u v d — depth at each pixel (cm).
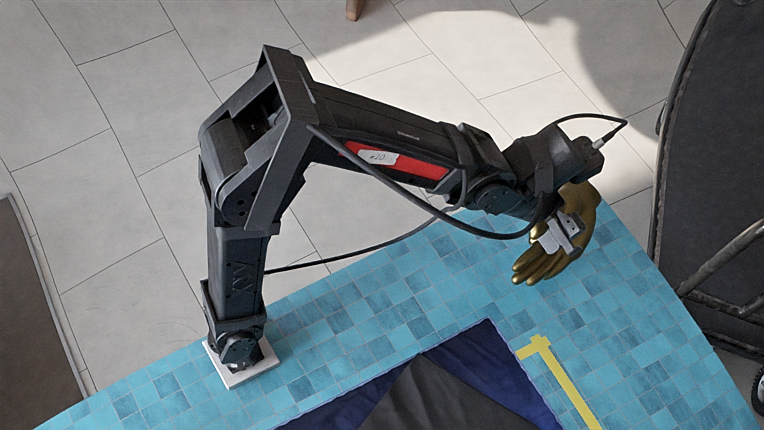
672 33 173.5
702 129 132.1
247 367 73.1
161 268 154.9
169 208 159.3
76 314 152.2
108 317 151.8
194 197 160.0
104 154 164.6
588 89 169.8
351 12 172.9
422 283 77.0
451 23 176.0
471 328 75.4
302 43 174.1
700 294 114.5
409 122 41.1
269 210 39.3
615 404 73.2
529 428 72.2
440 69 171.1
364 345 75.1
